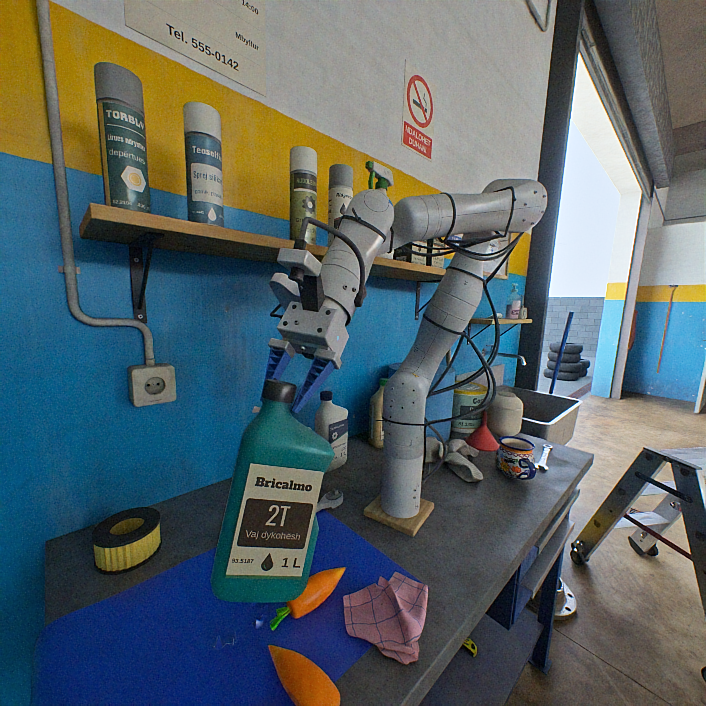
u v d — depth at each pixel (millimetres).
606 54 2412
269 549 344
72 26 577
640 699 1155
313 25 891
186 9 687
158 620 491
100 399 677
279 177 883
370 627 480
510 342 2149
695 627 1429
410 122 1204
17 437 600
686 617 1475
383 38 1066
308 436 362
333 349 402
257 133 826
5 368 577
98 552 572
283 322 397
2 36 525
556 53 1959
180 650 450
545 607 1215
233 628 483
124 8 620
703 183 6694
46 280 598
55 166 572
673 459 1347
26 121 555
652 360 5532
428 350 708
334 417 931
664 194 6737
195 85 719
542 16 1832
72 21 576
